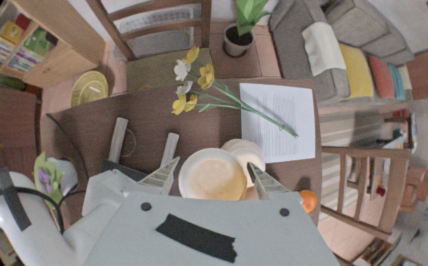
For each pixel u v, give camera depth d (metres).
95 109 0.302
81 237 0.103
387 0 0.363
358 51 0.695
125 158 0.313
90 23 0.679
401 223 1.452
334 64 0.574
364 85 0.680
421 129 1.317
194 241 0.052
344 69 0.606
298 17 0.686
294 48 0.824
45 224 0.059
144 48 1.033
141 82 0.592
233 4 0.896
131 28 0.946
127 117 0.314
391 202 0.295
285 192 0.104
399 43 0.499
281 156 0.359
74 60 0.691
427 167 1.066
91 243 0.108
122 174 0.281
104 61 0.988
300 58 0.794
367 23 0.473
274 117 0.357
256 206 0.078
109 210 0.187
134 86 0.589
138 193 0.077
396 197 0.277
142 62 0.596
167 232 0.055
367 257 1.331
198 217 0.067
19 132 0.513
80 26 0.584
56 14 0.316
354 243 1.352
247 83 0.350
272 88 0.358
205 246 0.051
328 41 0.571
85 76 0.866
